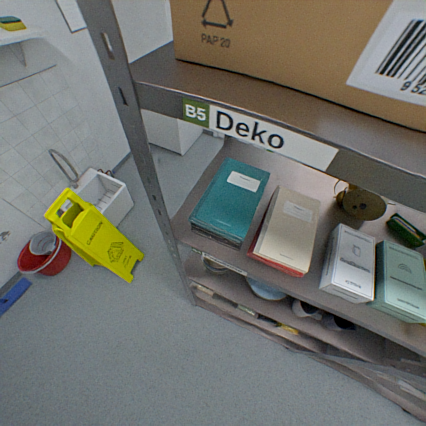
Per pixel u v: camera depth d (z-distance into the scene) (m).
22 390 1.298
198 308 1.646
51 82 1.337
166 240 0.561
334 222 0.565
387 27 0.140
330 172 0.183
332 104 0.192
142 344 1.476
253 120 0.179
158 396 1.308
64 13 1.265
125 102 0.228
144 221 2.043
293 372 1.415
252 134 0.191
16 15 1.103
